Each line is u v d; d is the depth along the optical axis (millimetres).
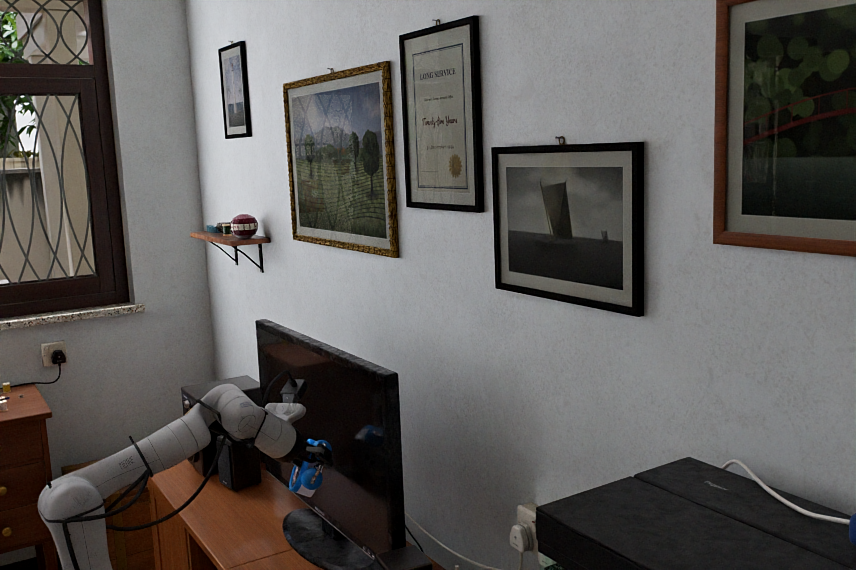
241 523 2199
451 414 1966
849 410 1110
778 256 1174
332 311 2468
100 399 3315
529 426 1713
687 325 1328
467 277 1842
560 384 1613
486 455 1860
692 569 955
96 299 3355
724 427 1289
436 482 2063
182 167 3383
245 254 2885
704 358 1307
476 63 1706
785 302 1173
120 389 3352
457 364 1919
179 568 2431
